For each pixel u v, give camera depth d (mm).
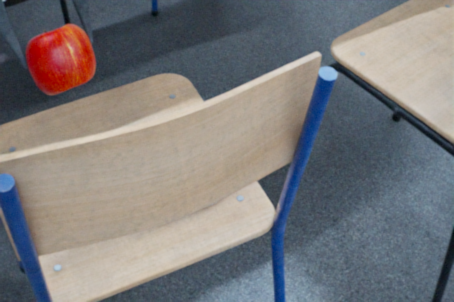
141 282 900
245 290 1402
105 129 1094
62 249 733
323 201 1578
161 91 1162
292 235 1506
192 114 656
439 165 1669
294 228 1520
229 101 675
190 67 1910
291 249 1479
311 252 1475
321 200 1580
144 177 690
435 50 1272
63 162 631
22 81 1854
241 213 980
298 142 799
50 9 2106
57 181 648
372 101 1831
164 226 959
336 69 1264
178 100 1147
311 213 1552
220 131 700
